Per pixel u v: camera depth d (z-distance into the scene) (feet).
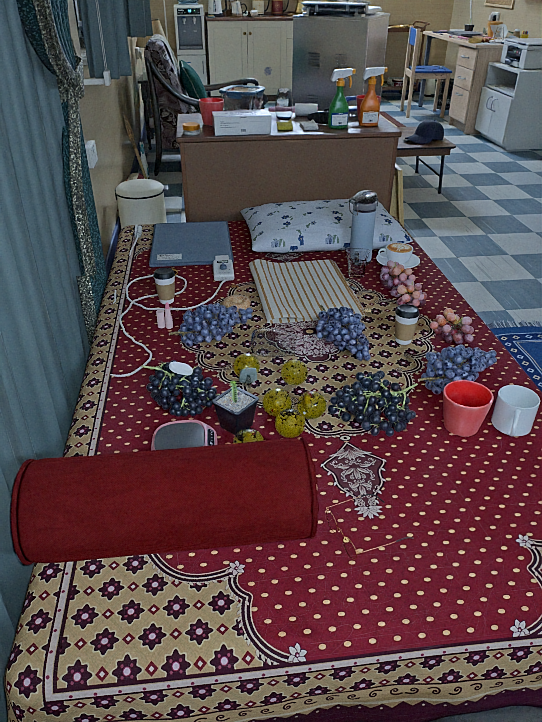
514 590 3.316
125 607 3.224
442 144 12.877
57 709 2.958
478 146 17.035
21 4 4.284
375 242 7.087
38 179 4.699
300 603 3.245
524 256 10.529
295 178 8.117
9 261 3.878
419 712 3.356
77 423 4.552
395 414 4.334
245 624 3.141
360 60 15.317
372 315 5.931
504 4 19.052
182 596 3.281
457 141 17.525
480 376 5.052
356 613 3.198
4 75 4.265
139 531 3.247
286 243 6.929
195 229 7.771
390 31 21.703
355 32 15.031
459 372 4.719
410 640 3.105
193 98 14.177
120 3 7.763
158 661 2.991
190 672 2.985
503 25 18.551
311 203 7.547
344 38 15.214
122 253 7.235
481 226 11.752
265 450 3.464
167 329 5.707
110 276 6.777
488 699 3.386
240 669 3.007
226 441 4.357
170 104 13.844
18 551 3.206
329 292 6.326
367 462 4.174
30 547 3.207
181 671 2.982
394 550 3.547
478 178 14.438
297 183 8.159
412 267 6.888
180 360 5.248
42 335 4.652
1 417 3.688
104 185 9.909
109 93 11.121
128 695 2.966
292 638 3.080
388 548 3.559
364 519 3.745
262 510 3.296
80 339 5.756
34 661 2.976
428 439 4.377
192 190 8.051
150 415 4.612
